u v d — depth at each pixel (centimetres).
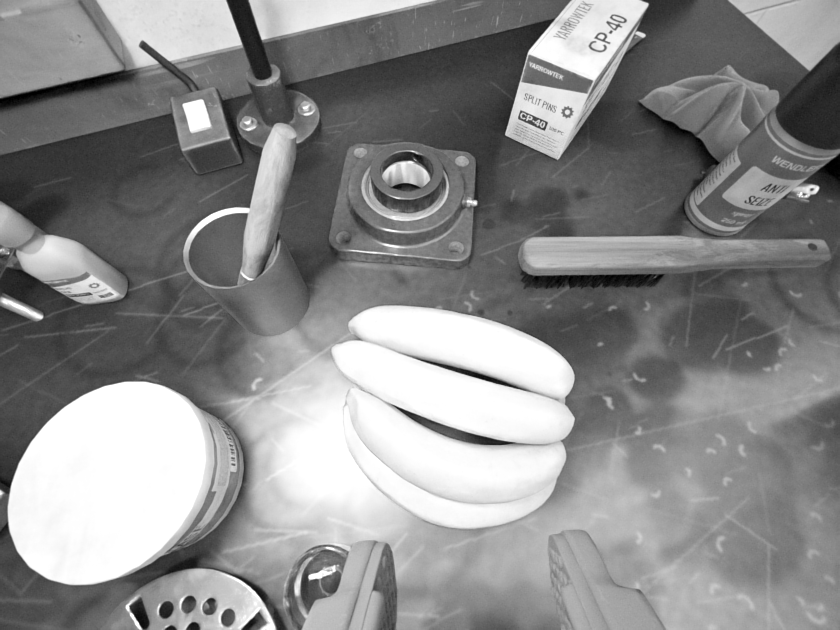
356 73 46.6
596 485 29.2
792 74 46.9
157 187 39.8
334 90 45.4
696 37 49.5
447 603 26.3
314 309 34.6
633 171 40.9
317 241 37.4
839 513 28.5
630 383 32.2
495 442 30.3
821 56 84.6
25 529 21.1
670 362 32.9
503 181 40.3
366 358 25.0
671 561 27.3
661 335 33.8
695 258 31.7
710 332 34.0
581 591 8.8
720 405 31.5
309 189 39.8
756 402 31.6
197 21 39.4
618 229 38.1
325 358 32.9
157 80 40.4
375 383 24.5
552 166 41.1
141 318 34.2
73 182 40.0
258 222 24.7
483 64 47.3
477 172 40.8
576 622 8.1
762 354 33.2
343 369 26.2
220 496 25.5
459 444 24.0
